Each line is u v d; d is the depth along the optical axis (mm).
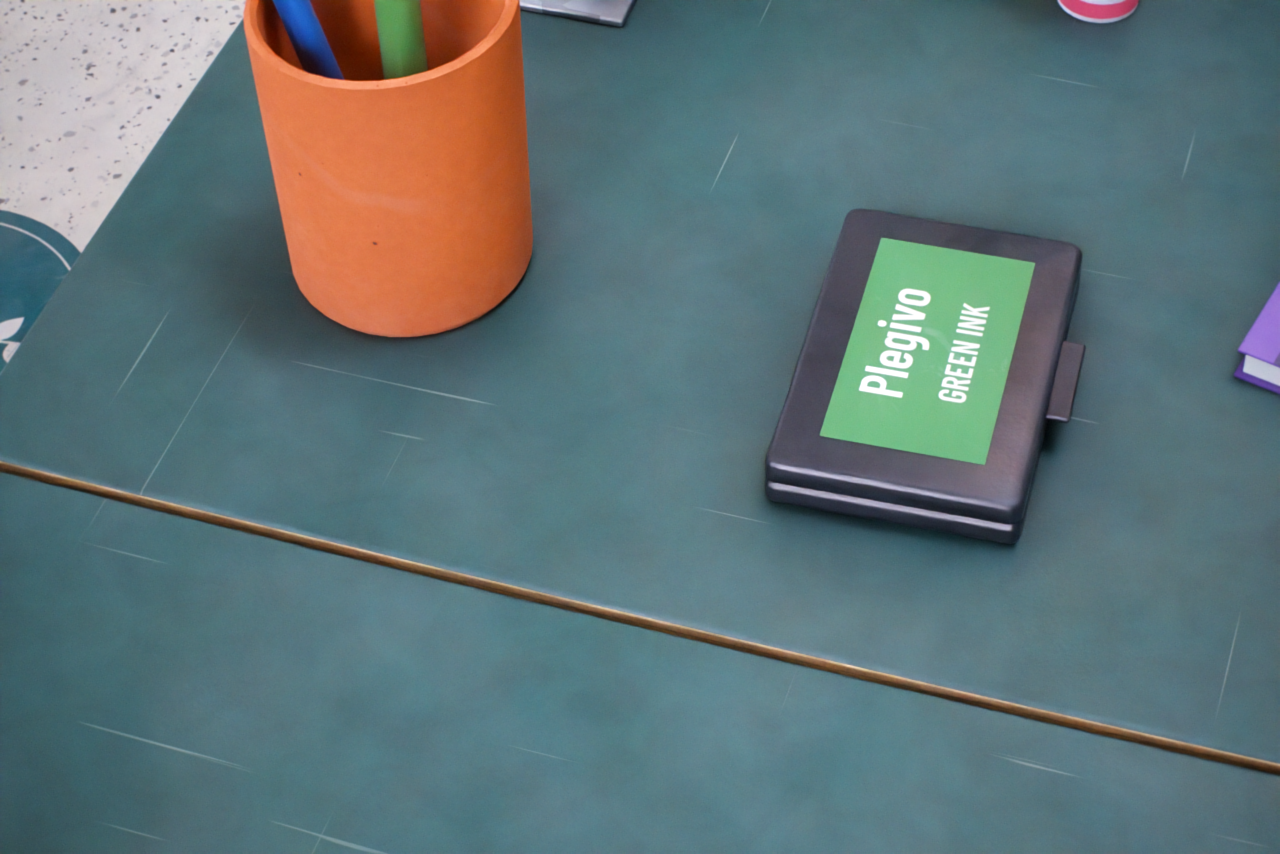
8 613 705
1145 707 672
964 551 709
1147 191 804
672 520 720
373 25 772
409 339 771
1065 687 677
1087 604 696
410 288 755
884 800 656
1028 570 704
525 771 665
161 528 724
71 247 2143
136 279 793
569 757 668
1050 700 675
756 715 675
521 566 711
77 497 733
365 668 689
